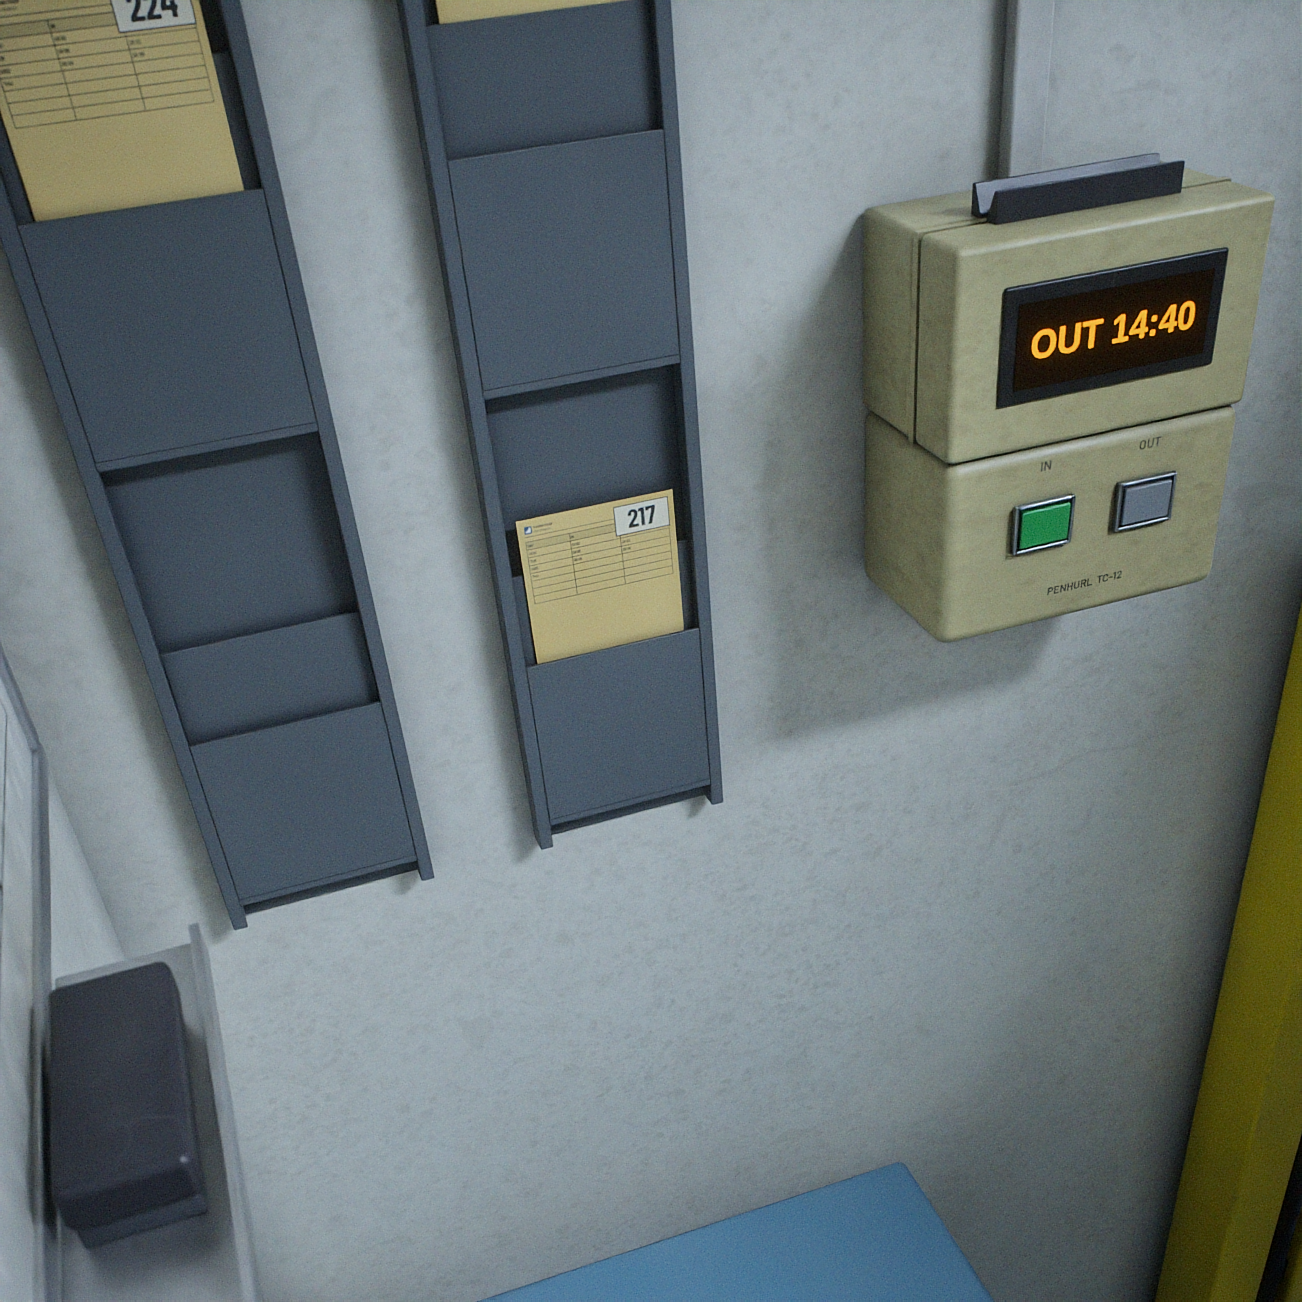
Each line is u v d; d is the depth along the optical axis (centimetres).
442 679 79.3
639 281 69.2
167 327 63.4
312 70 61.2
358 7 60.5
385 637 76.8
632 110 65.4
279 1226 98.4
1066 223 67.0
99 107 58.5
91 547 69.1
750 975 100.1
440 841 85.3
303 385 66.7
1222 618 96.1
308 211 64.2
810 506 81.0
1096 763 99.8
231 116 60.3
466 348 68.2
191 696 74.0
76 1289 41.7
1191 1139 126.7
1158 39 72.7
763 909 97.0
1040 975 110.5
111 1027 46.6
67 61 57.3
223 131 60.4
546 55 63.0
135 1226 42.9
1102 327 69.2
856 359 76.9
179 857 80.1
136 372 64.0
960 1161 120.5
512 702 81.6
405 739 80.7
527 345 69.1
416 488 72.8
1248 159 78.0
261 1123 92.8
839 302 74.8
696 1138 107.7
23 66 56.9
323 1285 103.2
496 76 62.8
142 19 57.4
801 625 85.2
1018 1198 126.4
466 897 88.2
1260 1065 113.8
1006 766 97.1
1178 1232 133.3
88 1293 41.6
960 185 73.5
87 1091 44.4
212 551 70.9
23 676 71.5
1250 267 70.4
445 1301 108.6
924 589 76.9
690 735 85.1
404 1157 98.7
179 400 65.3
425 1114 97.2
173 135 59.9
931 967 105.8
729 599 82.6
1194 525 78.2
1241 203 68.3
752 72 67.1
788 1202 105.4
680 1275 101.0
